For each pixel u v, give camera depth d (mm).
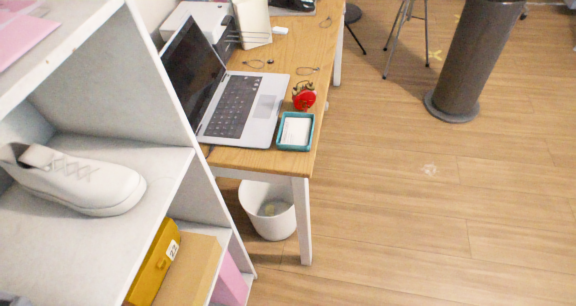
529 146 1756
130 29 497
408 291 1331
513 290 1308
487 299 1293
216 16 1080
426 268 1385
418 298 1312
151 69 553
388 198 1610
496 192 1592
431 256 1415
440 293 1318
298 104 955
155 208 618
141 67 554
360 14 2695
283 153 888
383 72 2234
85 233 594
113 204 589
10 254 577
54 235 596
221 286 1069
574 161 1676
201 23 1058
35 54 360
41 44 372
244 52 1207
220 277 987
